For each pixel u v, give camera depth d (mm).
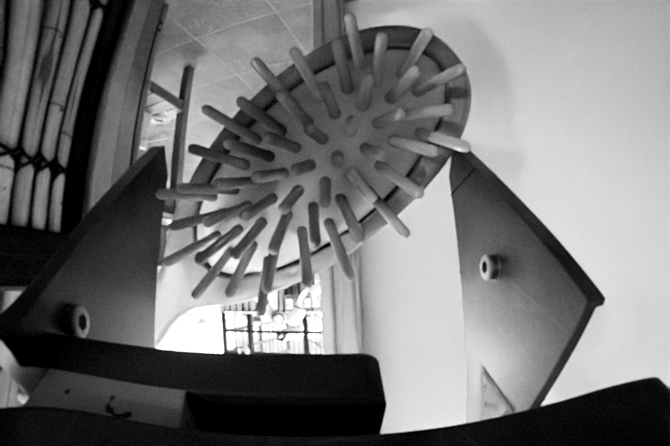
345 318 222
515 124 228
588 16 218
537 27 229
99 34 917
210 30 1483
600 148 209
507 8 237
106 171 984
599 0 217
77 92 850
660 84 199
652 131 197
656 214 192
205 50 1635
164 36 1452
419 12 256
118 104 1022
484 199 93
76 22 822
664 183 192
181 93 1723
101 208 72
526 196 221
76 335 53
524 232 74
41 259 728
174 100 1640
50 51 753
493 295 88
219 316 7832
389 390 229
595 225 205
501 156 228
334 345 223
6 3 696
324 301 227
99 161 954
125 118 1060
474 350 97
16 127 678
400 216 241
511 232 79
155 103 1572
